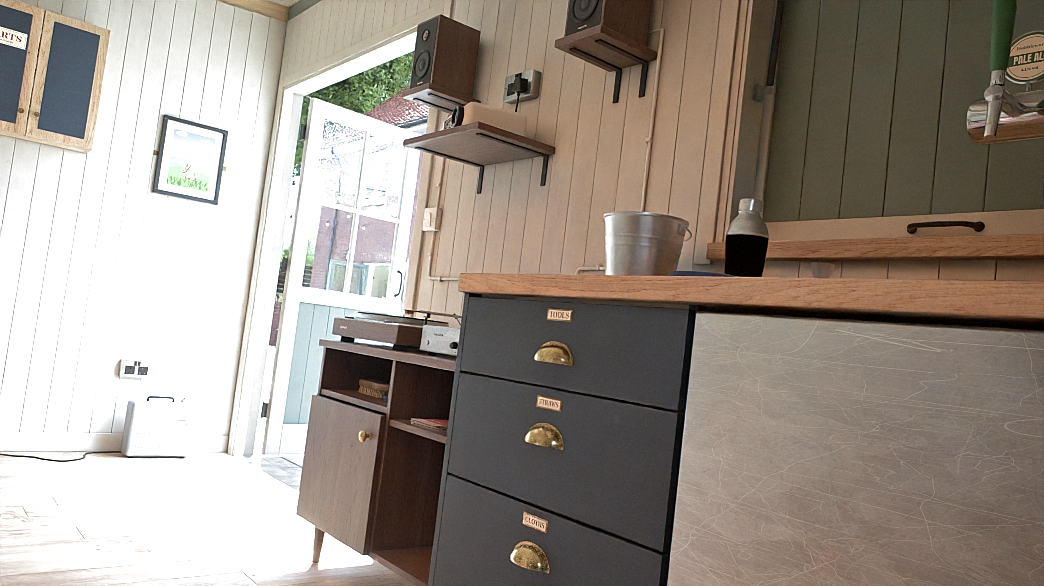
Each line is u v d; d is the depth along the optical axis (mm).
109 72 3812
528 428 1447
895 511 919
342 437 2343
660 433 1205
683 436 1172
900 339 941
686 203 1973
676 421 1185
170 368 4033
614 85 2228
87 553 2336
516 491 1450
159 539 2556
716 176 1896
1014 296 834
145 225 3936
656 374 1227
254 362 4187
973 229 1545
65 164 3706
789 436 1037
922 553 890
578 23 2078
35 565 2186
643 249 1738
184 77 4033
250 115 4255
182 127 4027
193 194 4071
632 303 1313
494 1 2773
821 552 982
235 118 4204
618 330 1303
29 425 3645
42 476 3201
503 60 2682
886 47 1744
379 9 3484
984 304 856
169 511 2906
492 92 2708
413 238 2985
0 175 3544
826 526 982
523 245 2463
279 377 4228
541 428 1398
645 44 2110
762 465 1062
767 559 1038
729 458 1104
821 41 1873
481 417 1562
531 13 2592
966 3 1621
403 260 4796
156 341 3986
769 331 1081
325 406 2457
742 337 1114
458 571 1554
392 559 2116
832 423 993
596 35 2004
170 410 3859
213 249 4152
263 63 4292
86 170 3762
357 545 2191
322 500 2389
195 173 4074
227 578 2267
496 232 2583
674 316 1214
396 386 2201
